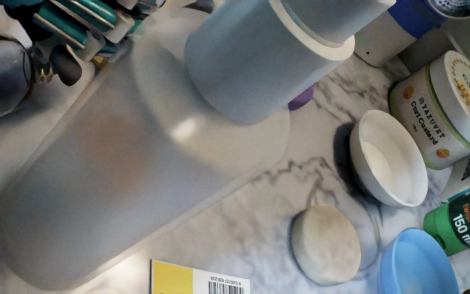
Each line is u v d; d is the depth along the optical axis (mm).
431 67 501
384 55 529
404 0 483
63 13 217
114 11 219
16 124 274
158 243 296
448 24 566
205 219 324
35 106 286
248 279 321
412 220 464
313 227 350
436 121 487
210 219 326
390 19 498
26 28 224
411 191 451
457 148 494
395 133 468
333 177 420
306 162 407
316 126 436
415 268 423
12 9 209
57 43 229
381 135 468
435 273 421
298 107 417
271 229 354
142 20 236
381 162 464
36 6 207
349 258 359
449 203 464
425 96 493
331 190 411
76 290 254
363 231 413
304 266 348
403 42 514
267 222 355
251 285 323
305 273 355
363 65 533
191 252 307
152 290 278
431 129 492
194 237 313
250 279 324
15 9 211
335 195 411
